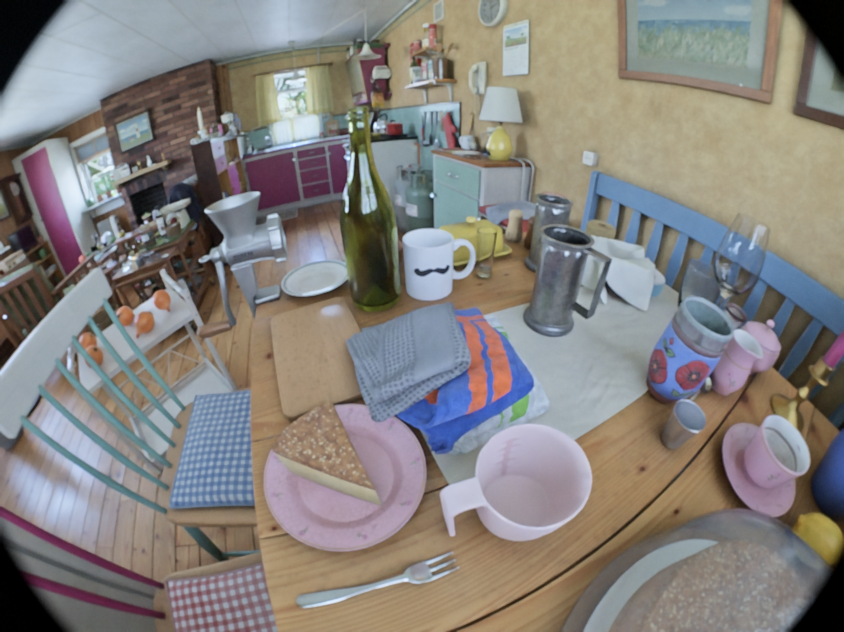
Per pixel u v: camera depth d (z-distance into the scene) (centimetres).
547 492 24.6
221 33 167.2
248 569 36.7
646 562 17.1
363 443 30.3
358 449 29.7
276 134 343.6
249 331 164.6
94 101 171.9
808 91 25.0
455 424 27.8
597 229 59.4
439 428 27.8
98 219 271.1
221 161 209.6
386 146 253.0
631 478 25.1
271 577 18.6
